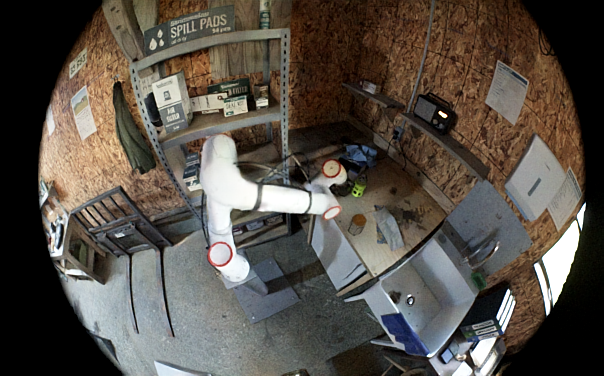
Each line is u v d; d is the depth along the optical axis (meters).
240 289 1.234
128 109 0.616
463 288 0.589
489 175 0.599
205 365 0.578
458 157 0.629
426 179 1.038
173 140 0.605
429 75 0.782
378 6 0.809
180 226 1.448
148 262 1.152
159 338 0.583
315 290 1.319
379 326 1.046
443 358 0.312
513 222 0.442
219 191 0.368
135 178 0.971
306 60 1.118
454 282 0.660
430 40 0.646
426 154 1.010
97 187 0.689
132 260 1.073
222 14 0.397
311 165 1.156
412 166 1.131
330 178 0.665
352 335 1.001
